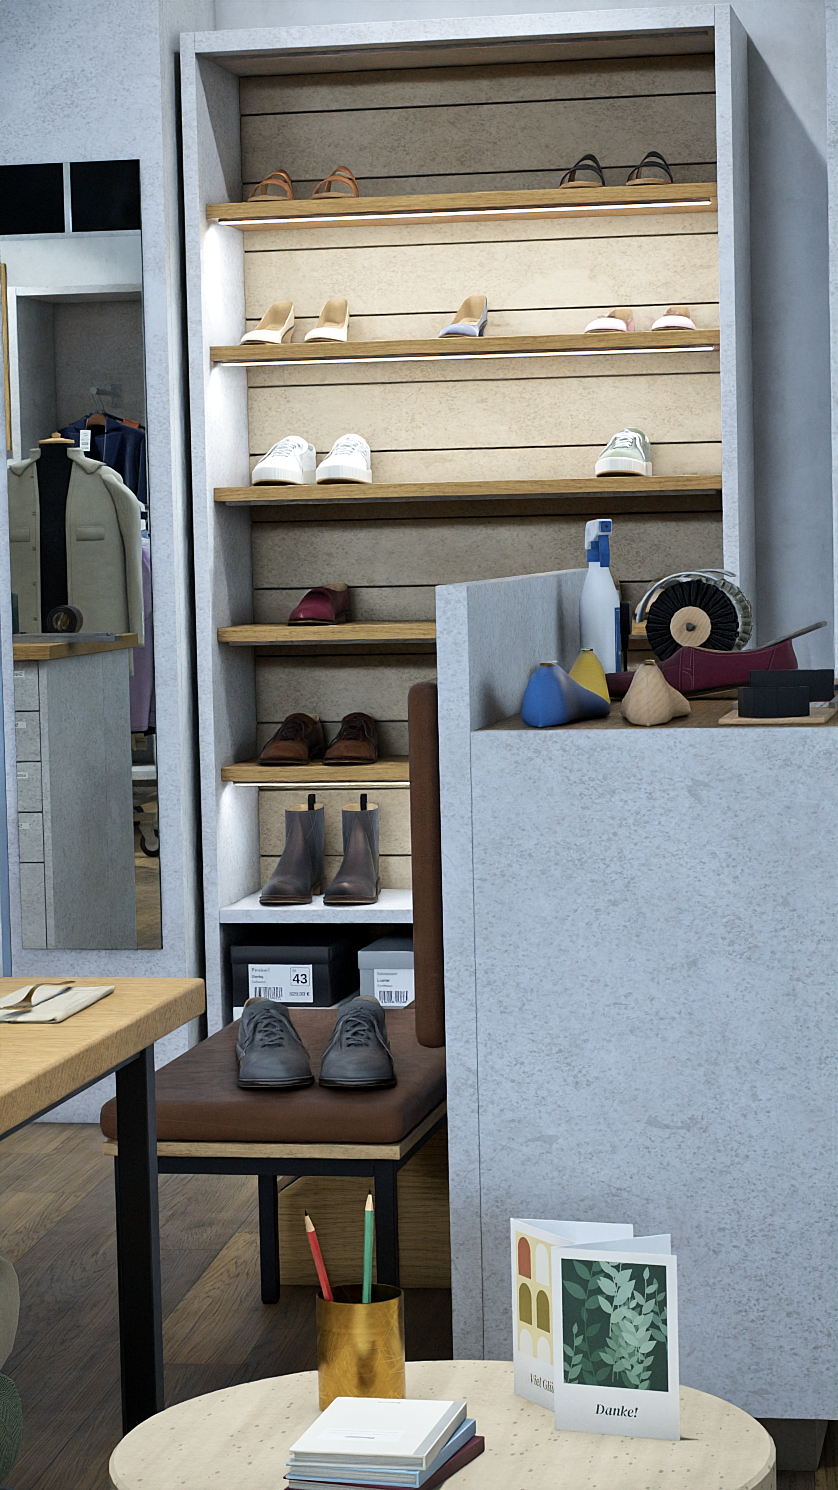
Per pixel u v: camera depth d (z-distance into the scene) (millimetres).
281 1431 2603
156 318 6320
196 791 6497
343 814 6620
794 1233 3955
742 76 6392
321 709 6756
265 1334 4733
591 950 3977
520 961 3995
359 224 6620
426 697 4012
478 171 6614
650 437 6588
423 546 6691
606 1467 2483
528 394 6628
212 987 6476
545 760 3971
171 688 6368
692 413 6568
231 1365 4562
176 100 6399
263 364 6640
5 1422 2842
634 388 6586
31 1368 4571
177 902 6397
